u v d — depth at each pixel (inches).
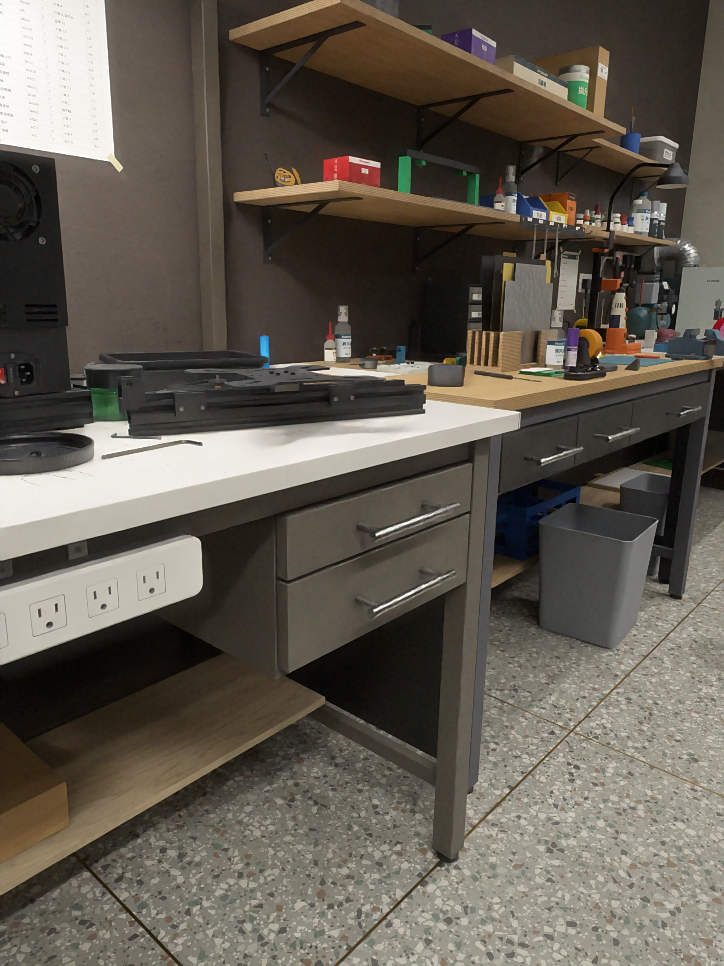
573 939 41.09
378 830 49.18
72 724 49.32
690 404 76.69
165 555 23.65
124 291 52.07
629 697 66.23
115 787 43.15
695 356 77.28
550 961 39.70
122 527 21.86
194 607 34.61
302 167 62.71
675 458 89.04
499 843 48.21
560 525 82.28
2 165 28.23
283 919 42.05
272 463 26.73
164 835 48.36
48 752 46.29
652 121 117.50
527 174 91.10
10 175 28.37
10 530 19.26
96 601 21.99
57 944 40.17
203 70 51.87
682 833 49.43
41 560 21.72
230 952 39.88
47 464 24.77
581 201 103.59
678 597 88.13
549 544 76.30
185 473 25.02
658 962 39.76
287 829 49.11
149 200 52.28
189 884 44.40
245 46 56.11
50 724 53.79
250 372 34.78
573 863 46.62
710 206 132.61
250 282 60.64
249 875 45.18
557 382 54.34
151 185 52.19
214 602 33.38
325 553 31.12
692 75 127.03
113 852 46.82
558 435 53.26
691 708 64.63
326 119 63.83
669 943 40.95
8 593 19.88
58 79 45.93
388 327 75.57
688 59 124.34
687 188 134.64
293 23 51.19
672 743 59.47
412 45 55.23
